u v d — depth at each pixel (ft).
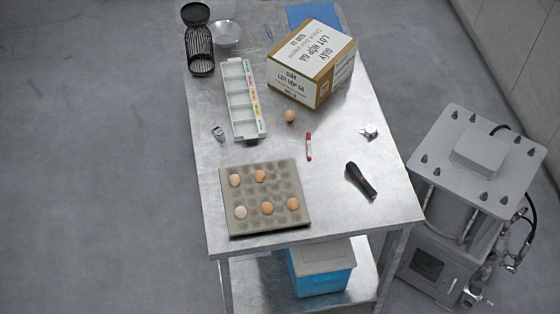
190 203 10.545
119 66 12.597
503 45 11.685
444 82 12.499
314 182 7.326
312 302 8.757
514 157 7.765
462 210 7.799
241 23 9.103
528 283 9.733
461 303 9.323
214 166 7.444
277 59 7.780
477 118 8.165
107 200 10.549
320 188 7.273
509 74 11.621
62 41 13.032
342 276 8.425
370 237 10.198
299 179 7.240
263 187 7.208
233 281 8.936
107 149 11.243
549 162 11.081
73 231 10.155
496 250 8.476
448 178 7.541
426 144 7.870
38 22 13.397
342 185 7.307
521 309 9.457
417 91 12.324
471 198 7.362
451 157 7.688
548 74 10.364
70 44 12.979
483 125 8.090
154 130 11.548
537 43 10.553
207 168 7.423
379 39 13.277
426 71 12.688
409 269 9.339
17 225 10.204
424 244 8.563
